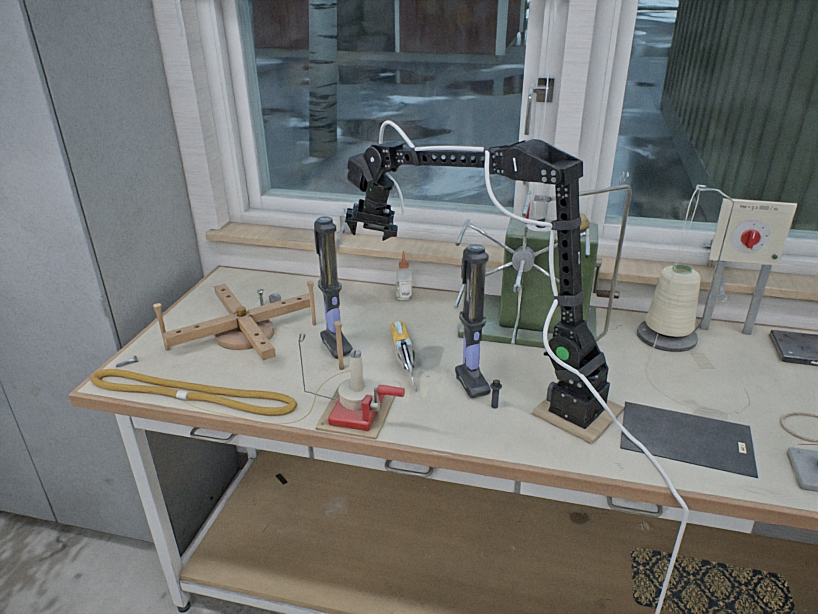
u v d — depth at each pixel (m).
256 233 1.955
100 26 1.508
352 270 1.942
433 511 2.089
